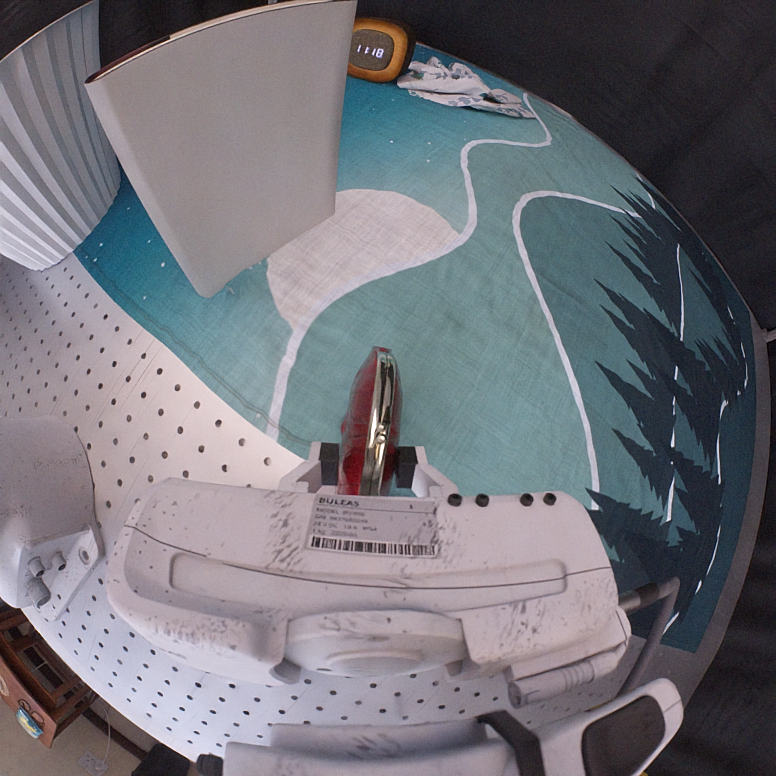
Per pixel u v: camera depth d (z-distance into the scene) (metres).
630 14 0.181
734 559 0.311
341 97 0.164
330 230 0.290
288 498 0.123
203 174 0.147
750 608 0.258
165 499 0.108
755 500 0.353
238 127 0.135
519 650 0.075
